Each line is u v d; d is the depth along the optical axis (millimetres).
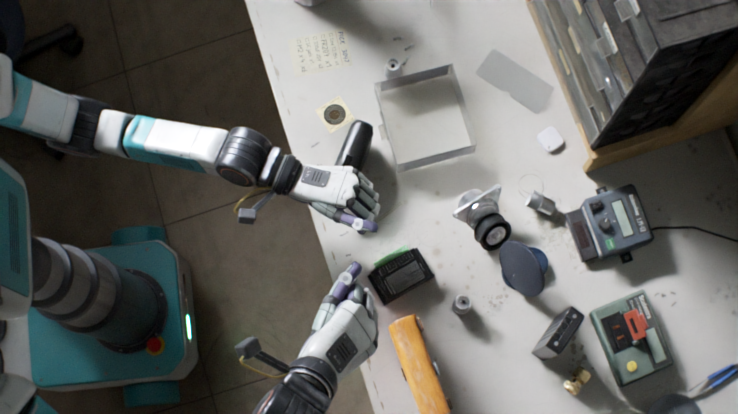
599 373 1452
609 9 1176
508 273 1472
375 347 1120
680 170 1522
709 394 1438
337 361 1066
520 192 1521
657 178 1520
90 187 2329
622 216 1460
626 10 1109
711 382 1442
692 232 1498
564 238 1502
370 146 1509
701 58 1158
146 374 1998
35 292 1424
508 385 1453
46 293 1466
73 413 2203
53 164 2346
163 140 1402
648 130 1431
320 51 1586
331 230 1517
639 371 1417
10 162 2352
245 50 2397
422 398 1346
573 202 1515
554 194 1519
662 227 1493
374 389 1459
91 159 2345
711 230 1497
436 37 1586
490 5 1597
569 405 1443
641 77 1123
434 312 1483
